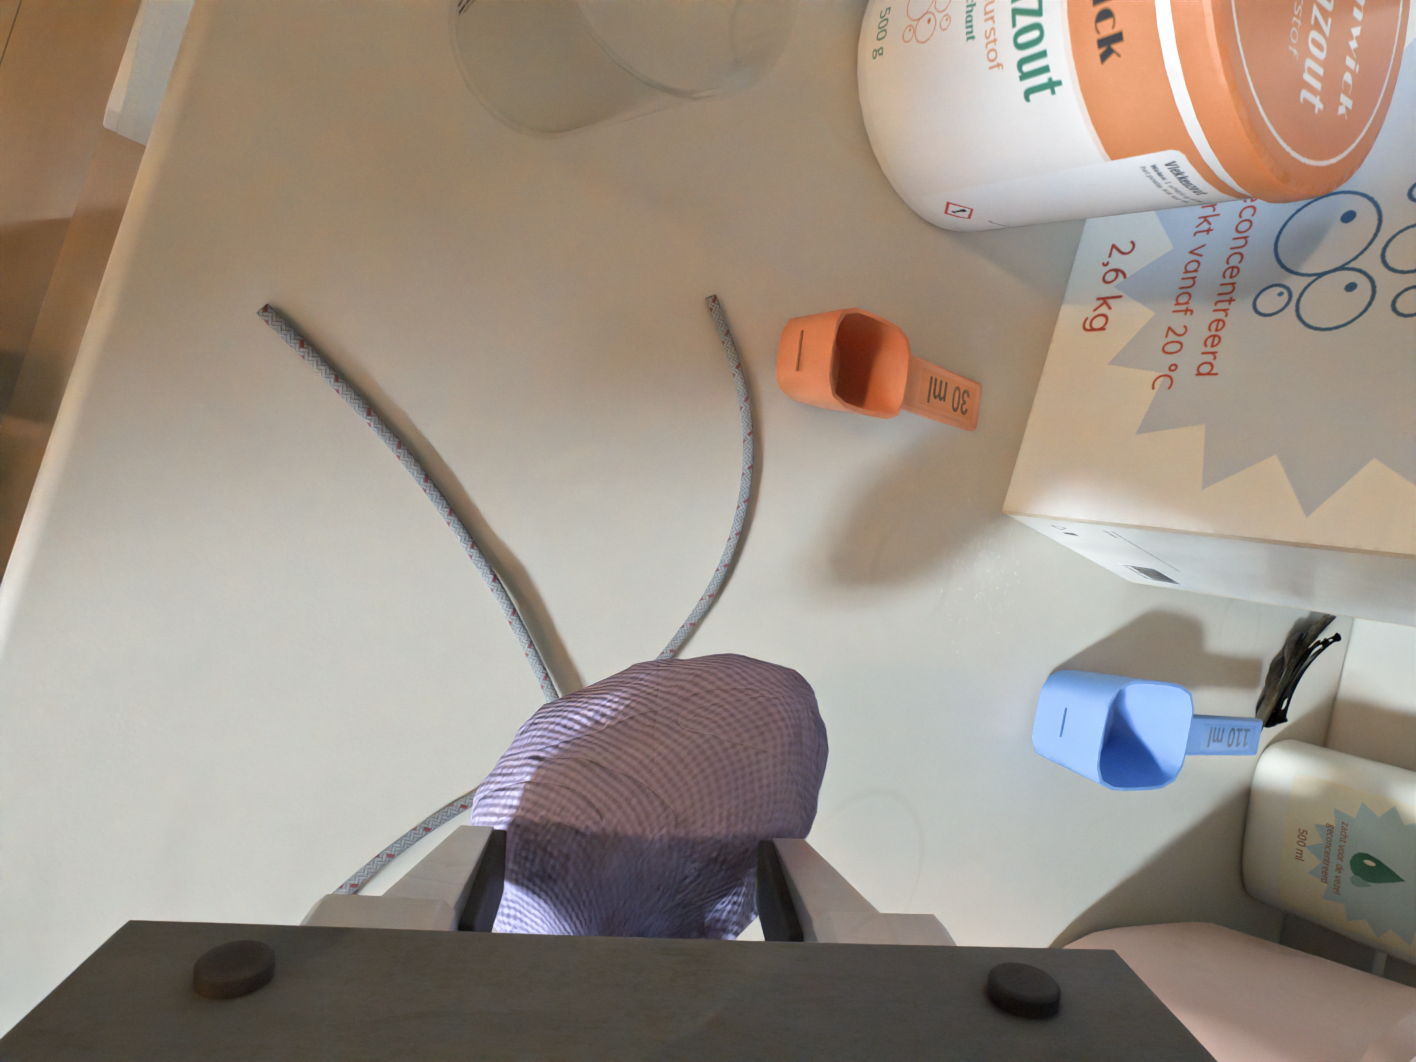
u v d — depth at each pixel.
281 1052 0.067
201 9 0.194
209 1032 0.069
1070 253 0.372
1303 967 0.419
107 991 0.073
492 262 0.235
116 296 0.190
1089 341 0.356
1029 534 0.376
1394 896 0.462
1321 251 0.298
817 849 0.325
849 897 0.118
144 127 0.866
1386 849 0.465
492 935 0.085
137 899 0.203
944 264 0.331
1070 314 0.367
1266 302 0.307
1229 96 0.213
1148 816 0.457
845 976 0.082
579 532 0.258
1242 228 0.322
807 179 0.291
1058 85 0.242
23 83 0.861
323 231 0.211
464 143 0.228
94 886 0.198
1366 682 0.565
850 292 0.306
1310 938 0.553
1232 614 0.486
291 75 0.204
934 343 0.332
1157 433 0.323
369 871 0.228
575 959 0.082
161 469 0.197
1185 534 0.307
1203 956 0.407
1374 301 0.281
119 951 0.078
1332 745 0.570
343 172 0.212
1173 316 0.332
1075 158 0.255
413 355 0.226
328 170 0.210
